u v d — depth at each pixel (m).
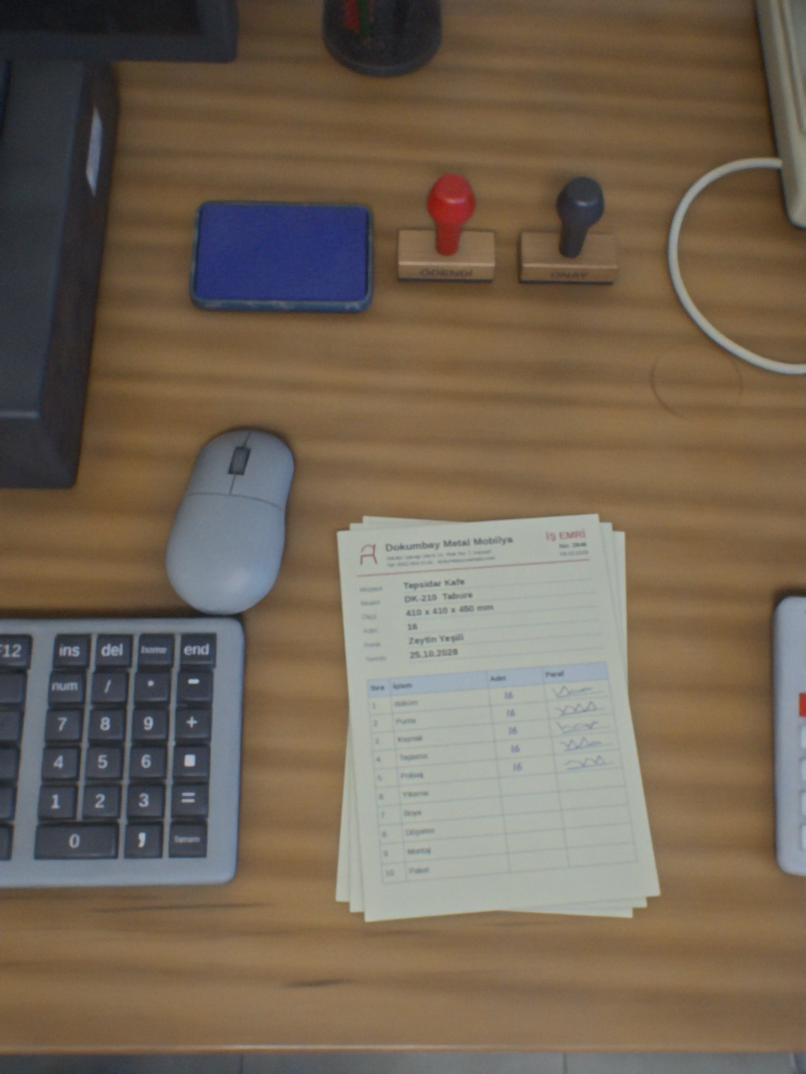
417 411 0.738
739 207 0.807
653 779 0.655
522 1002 0.608
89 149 0.730
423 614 0.684
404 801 0.642
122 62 0.837
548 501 0.717
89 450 0.720
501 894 0.626
